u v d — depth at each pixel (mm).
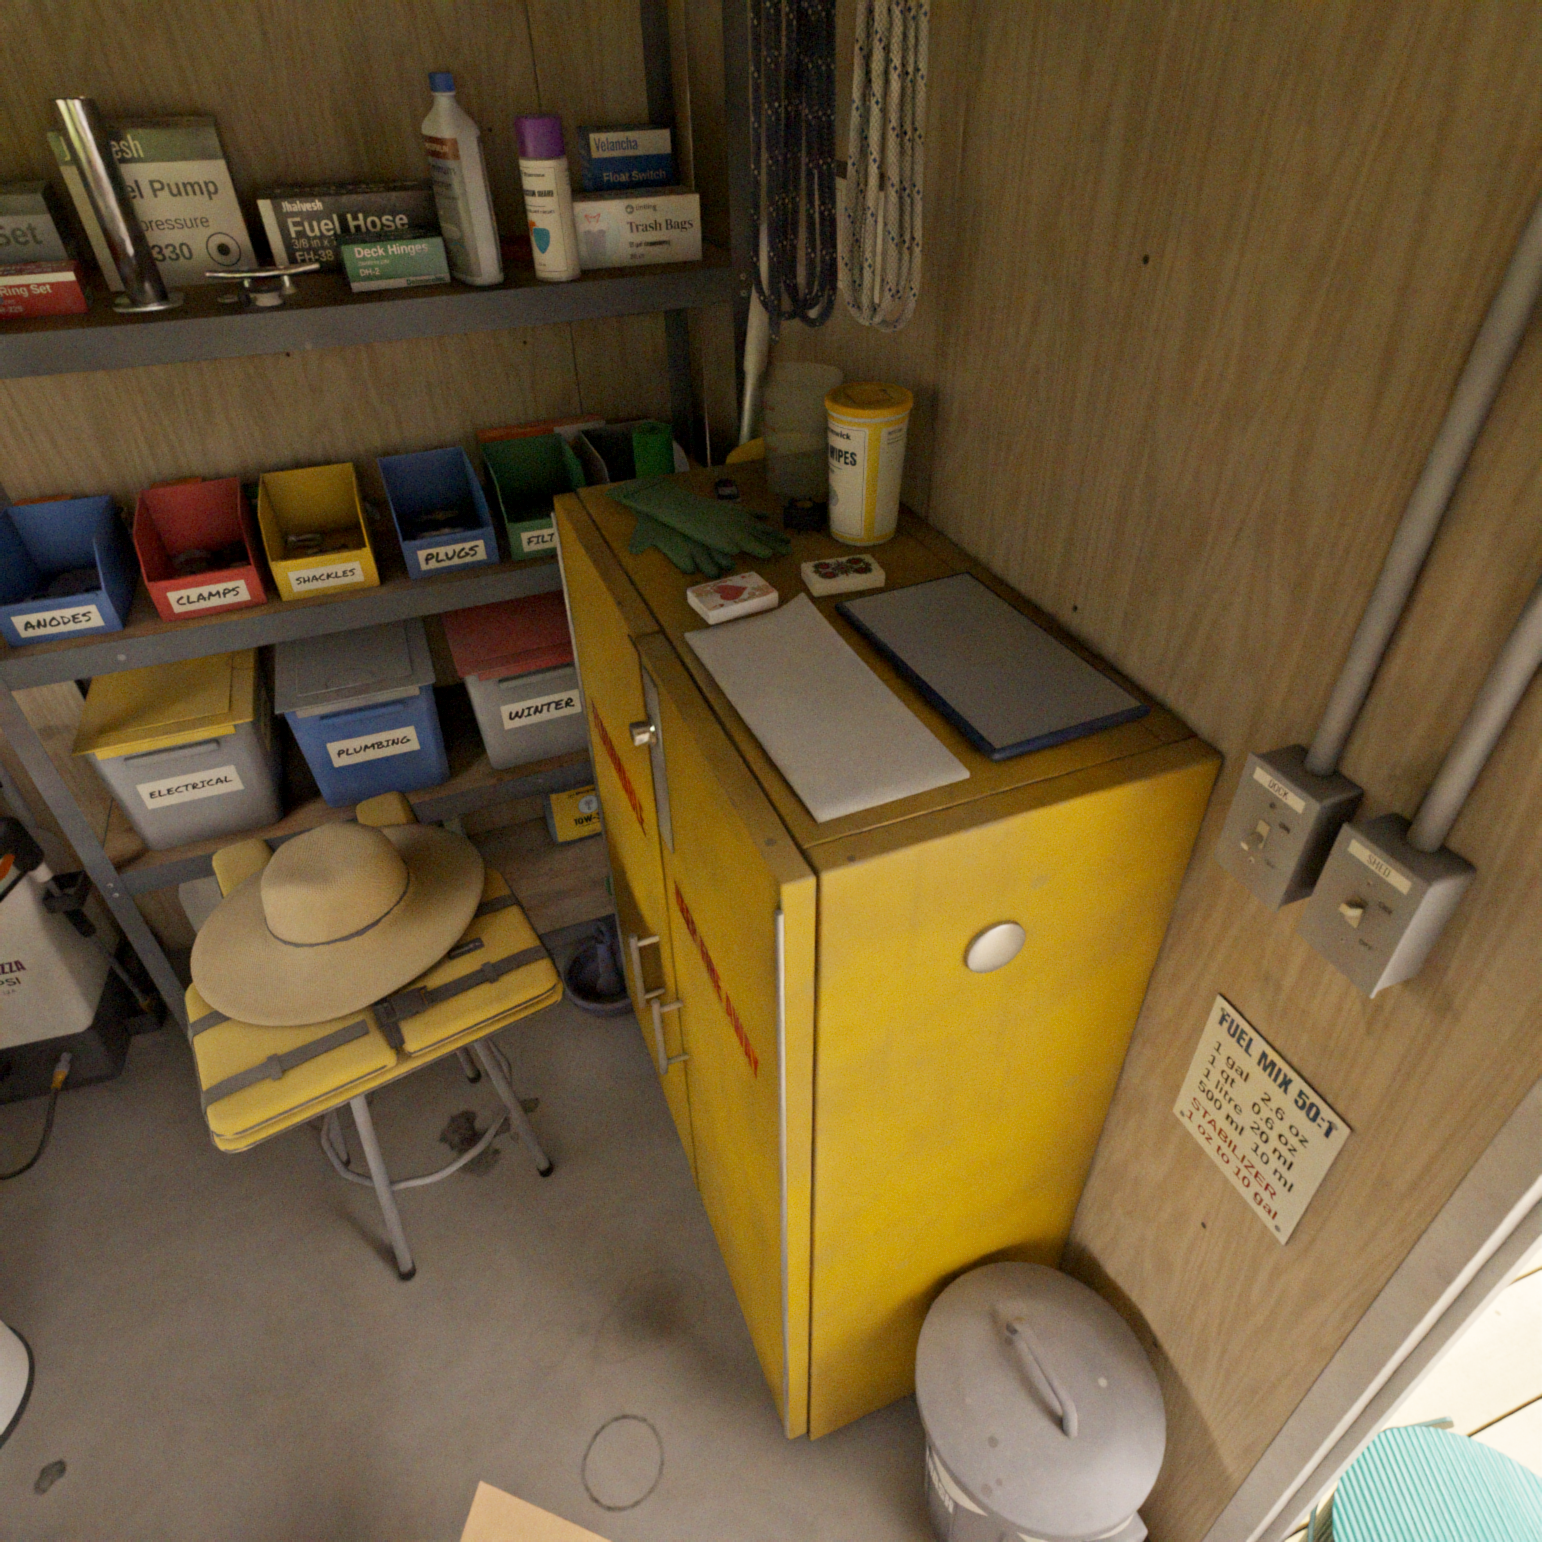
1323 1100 907
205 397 1751
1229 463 834
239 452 1817
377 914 1422
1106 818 902
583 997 2187
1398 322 676
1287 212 733
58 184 1532
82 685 1935
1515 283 584
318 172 1634
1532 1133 730
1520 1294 1707
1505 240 606
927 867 848
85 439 1723
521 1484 1512
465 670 1816
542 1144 1944
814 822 853
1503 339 599
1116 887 973
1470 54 603
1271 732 860
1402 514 704
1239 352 799
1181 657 940
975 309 1115
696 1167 1736
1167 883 1003
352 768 1850
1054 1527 1124
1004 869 889
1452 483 652
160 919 2299
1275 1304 1049
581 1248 1784
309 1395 1614
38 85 1467
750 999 1002
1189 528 892
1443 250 640
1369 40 654
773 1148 1074
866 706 977
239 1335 1687
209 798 1779
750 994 997
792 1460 1528
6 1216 1863
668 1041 1692
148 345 1346
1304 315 739
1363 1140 879
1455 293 639
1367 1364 946
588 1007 2113
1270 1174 997
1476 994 742
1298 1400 1054
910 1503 1484
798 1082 964
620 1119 1983
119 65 1485
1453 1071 777
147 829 1774
